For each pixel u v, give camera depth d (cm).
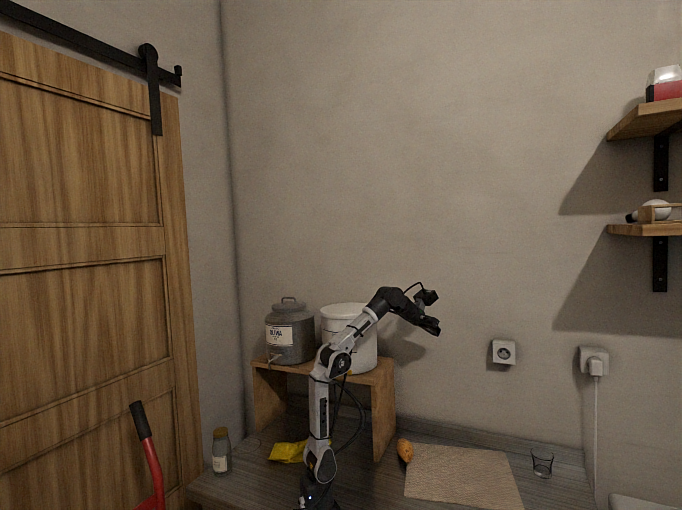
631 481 103.0
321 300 144.3
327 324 116.8
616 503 94.0
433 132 120.2
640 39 94.9
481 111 113.2
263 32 147.1
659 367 98.2
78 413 98.6
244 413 166.4
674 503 99.0
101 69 105.6
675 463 98.2
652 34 93.8
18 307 88.0
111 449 107.9
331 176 138.2
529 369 112.6
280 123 146.7
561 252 106.4
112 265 109.0
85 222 102.2
